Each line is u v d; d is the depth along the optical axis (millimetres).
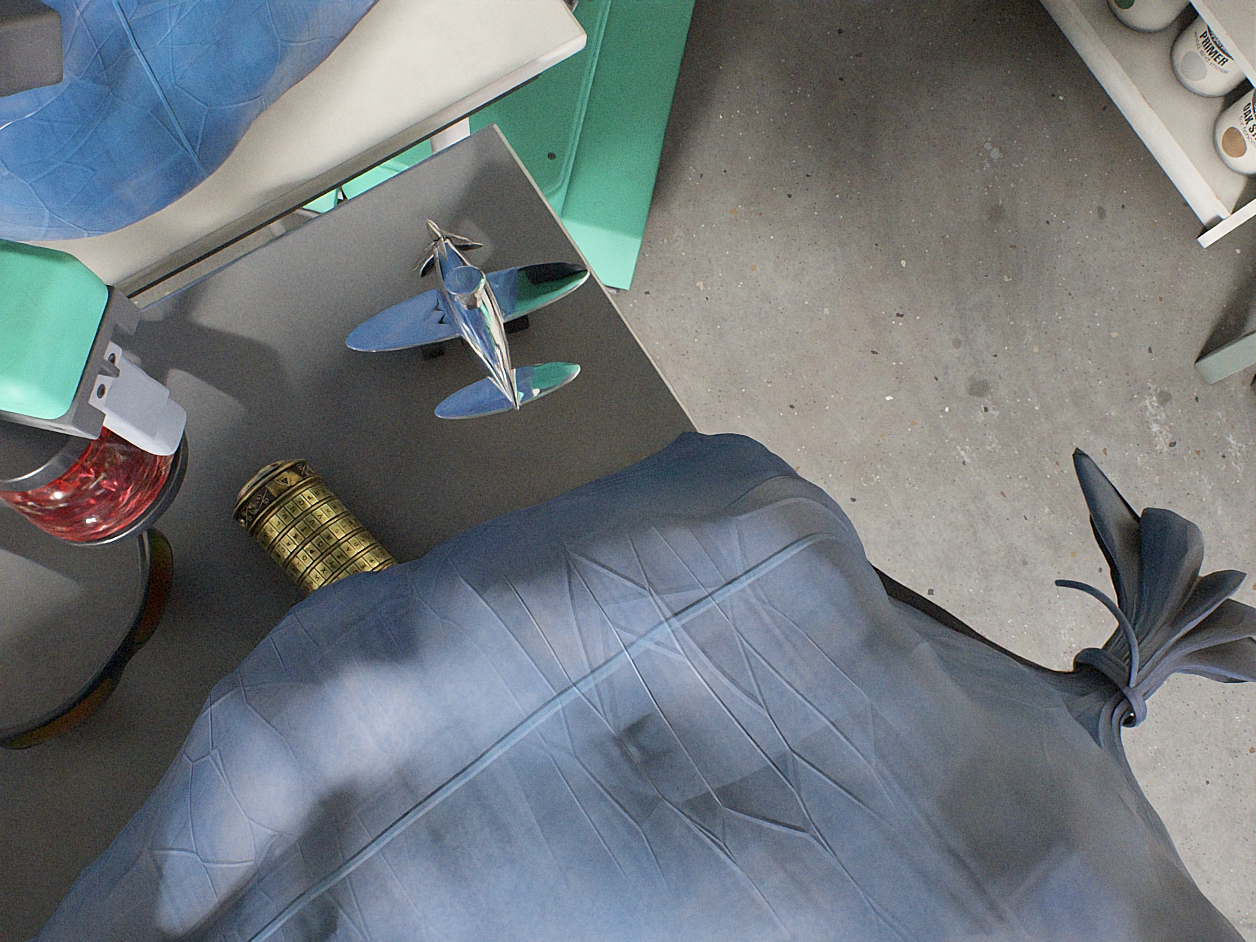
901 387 1635
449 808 528
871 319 1649
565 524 570
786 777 536
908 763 540
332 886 524
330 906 520
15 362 370
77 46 660
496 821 523
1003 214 1706
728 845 524
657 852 522
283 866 540
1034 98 1749
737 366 1611
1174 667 763
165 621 749
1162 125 1681
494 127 842
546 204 836
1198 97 1695
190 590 754
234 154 844
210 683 745
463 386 802
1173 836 1561
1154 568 787
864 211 1679
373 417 790
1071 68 1766
